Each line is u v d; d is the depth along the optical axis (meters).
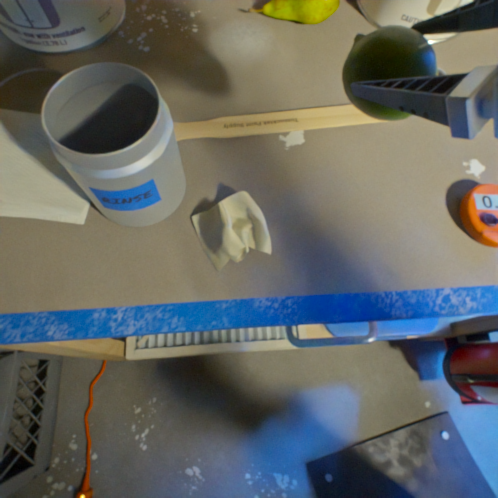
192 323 0.345
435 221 0.390
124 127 0.377
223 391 1.148
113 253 0.371
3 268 0.363
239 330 0.990
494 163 0.419
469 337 0.989
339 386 1.159
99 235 0.378
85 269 0.364
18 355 0.927
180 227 0.383
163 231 0.381
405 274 0.368
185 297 0.355
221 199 0.396
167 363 1.176
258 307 0.352
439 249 0.378
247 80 0.460
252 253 0.373
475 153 0.424
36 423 1.106
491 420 1.134
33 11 0.414
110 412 1.120
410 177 0.410
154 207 0.349
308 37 0.489
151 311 0.349
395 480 1.057
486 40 0.490
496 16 0.226
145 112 0.353
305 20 0.474
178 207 0.392
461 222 0.390
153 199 0.335
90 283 0.359
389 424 1.121
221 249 0.351
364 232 0.384
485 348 0.900
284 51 0.479
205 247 0.371
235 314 0.349
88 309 0.349
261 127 0.427
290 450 1.091
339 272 0.367
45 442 1.043
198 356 1.185
